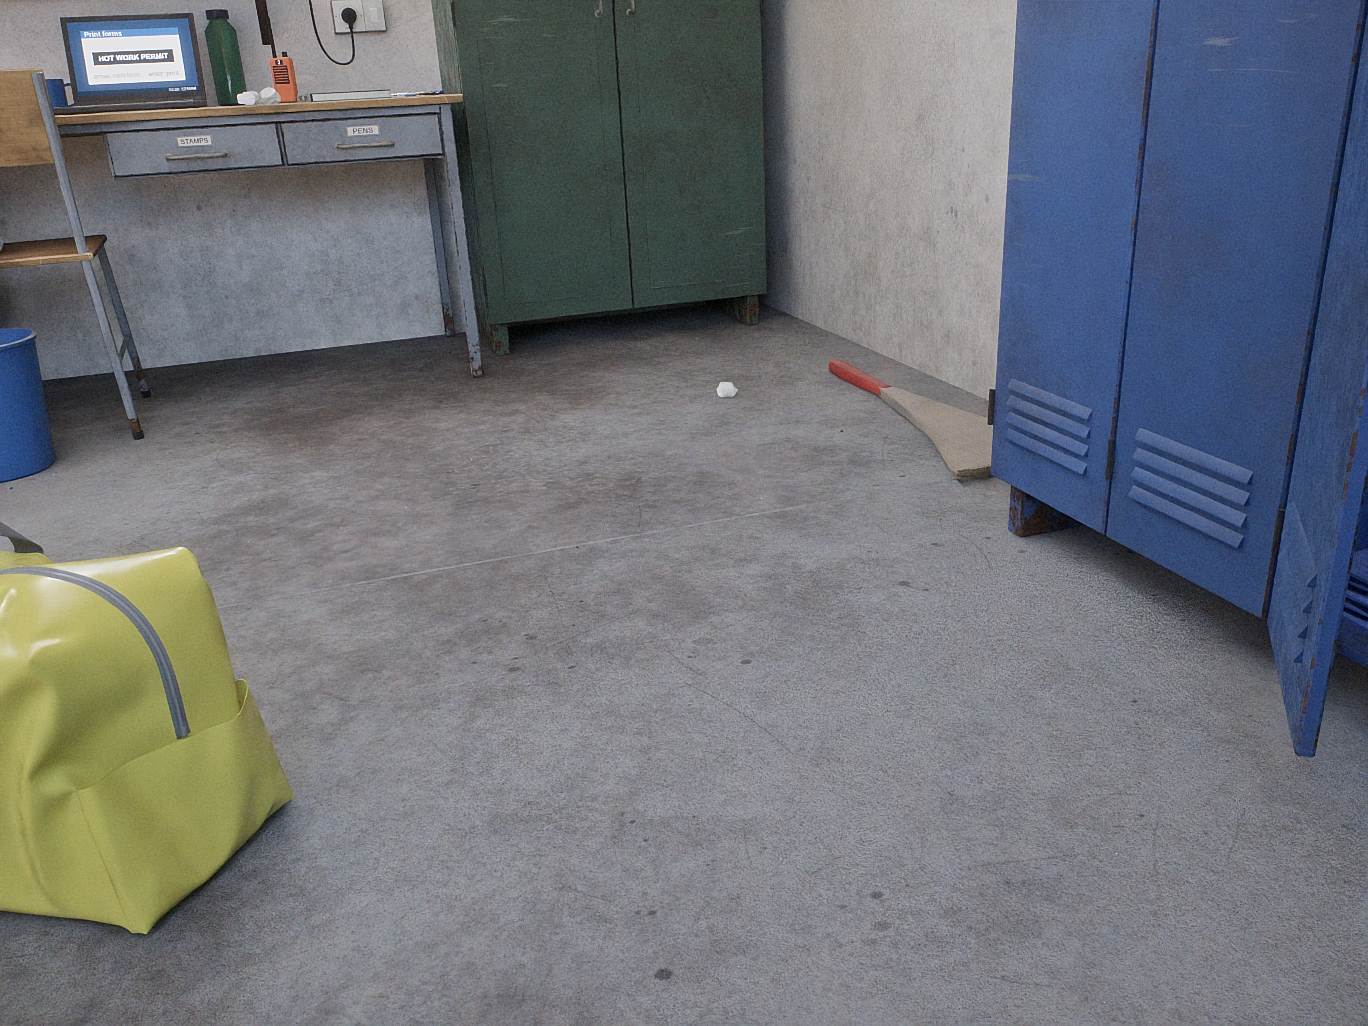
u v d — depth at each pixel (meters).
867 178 3.033
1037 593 1.669
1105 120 1.461
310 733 1.401
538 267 3.246
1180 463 1.431
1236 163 1.267
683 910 1.069
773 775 1.268
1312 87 1.156
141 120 2.622
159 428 2.766
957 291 2.693
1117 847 1.124
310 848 1.186
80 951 1.057
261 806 1.195
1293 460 1.267
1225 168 1.283
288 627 1.686
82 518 2.182
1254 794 1.193
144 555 1.115
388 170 3.445
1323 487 1.069
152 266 3.322
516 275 3.234
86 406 3.008
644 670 1.509
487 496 2.186
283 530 2.067
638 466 2.311
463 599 1.748
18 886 1.070
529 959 1.019
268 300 3.460
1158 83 1.361
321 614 1.722
